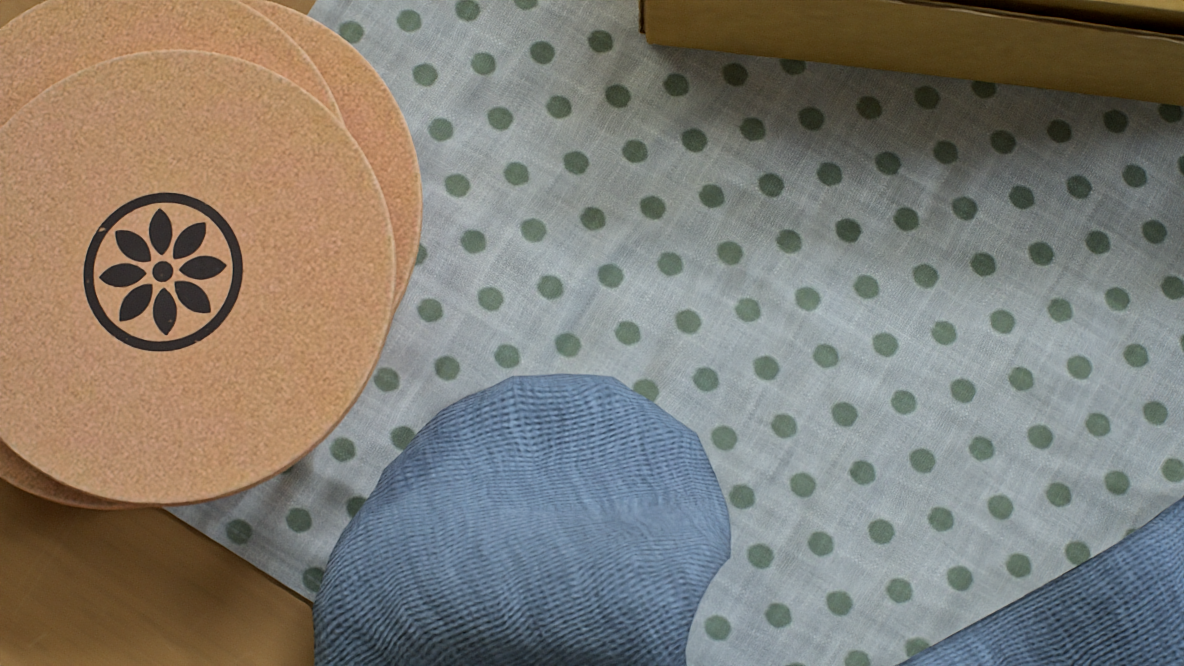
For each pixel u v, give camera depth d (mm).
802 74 557
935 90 556
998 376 543
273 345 514
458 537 511
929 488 538
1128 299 546
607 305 546
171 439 510
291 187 521
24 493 539
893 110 555
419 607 507
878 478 538
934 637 531
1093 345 544
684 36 550
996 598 533
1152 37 511
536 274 548
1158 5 507
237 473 509
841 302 546
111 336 515
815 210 551
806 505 537
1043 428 540
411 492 525
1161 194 551
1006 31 520
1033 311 546
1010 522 536
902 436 540
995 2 518
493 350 545
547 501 522
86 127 524
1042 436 540
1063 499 537
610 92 556
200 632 533
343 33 560
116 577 536
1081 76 543
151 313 516
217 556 536
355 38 559
